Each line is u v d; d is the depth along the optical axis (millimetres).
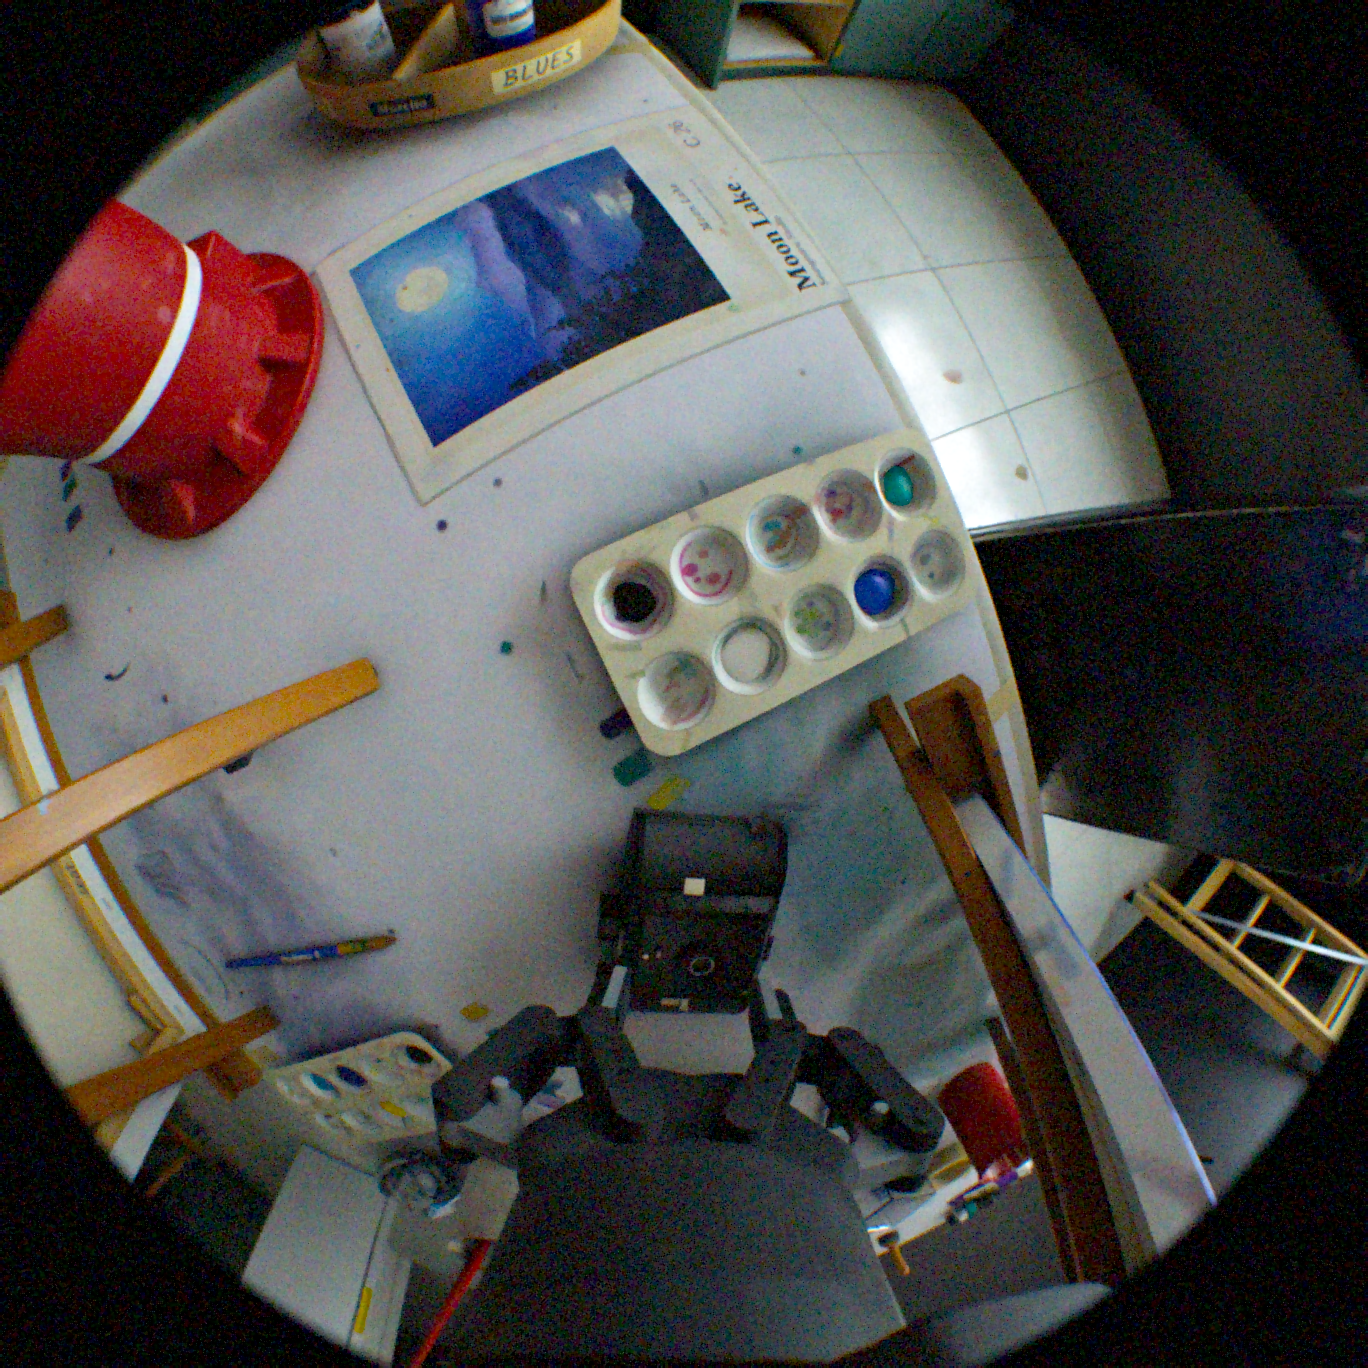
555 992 295
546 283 230
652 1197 51
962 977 345
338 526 236
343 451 230
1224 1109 589
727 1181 55
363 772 258
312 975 271
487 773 268
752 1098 97
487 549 251
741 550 257
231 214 176
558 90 200
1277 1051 580
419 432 235
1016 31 470
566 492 252
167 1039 160
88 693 214
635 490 257
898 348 982
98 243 60
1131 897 1336
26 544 180
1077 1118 93
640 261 235
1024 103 690
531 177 214
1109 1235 55
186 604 225
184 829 243
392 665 252
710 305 245
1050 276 999
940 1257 762
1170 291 764
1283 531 205
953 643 295
